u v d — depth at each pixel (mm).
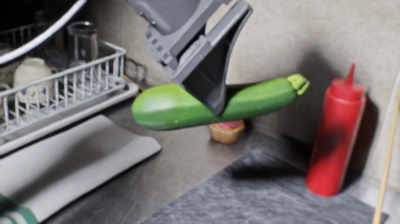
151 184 701
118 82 1012
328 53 737
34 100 860
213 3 415
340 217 643
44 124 847
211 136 837
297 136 817
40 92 859
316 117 782
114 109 920
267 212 647
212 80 452
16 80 861
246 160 767
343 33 711
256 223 625
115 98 920
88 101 942
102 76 995
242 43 846
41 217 604
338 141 643
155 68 1020
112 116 893
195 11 426
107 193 675
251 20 820
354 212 654
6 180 679
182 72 422
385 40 670
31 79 848
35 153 748
